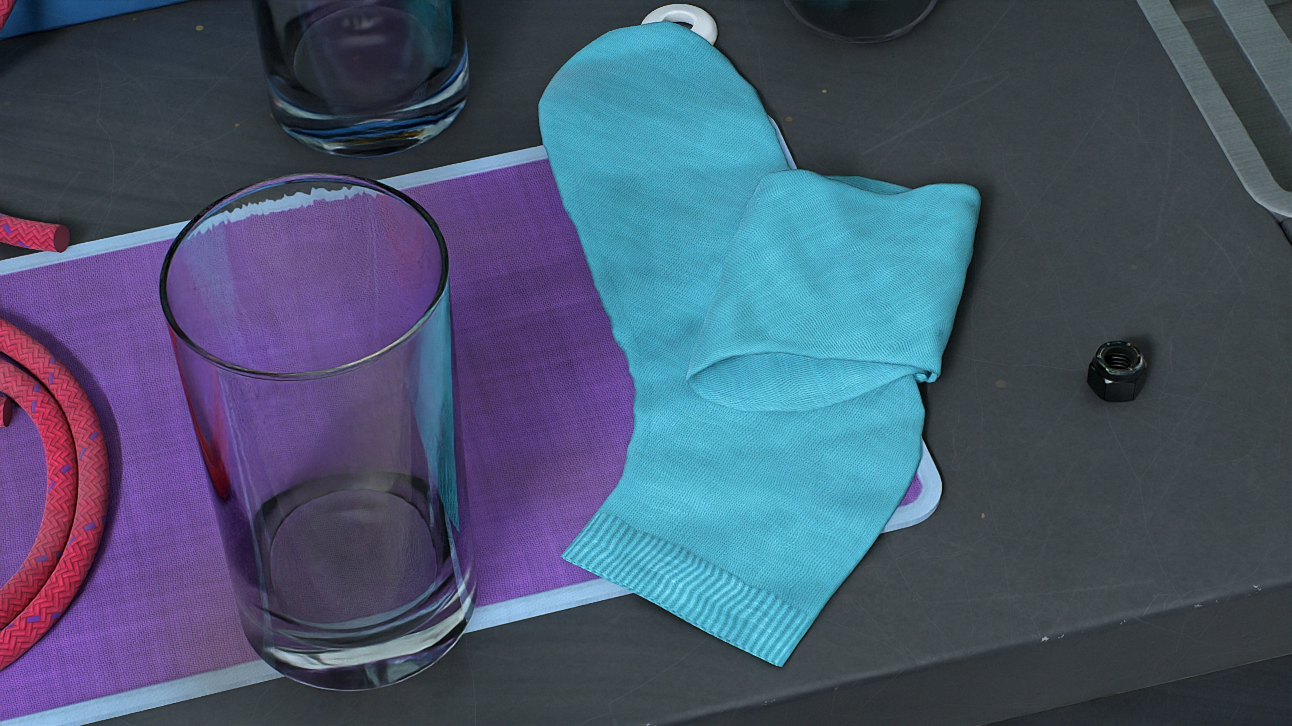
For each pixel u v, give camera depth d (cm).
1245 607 76.8
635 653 75.5
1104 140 88.3
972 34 91.8
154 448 80.6
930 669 75.2
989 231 85.7
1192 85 89.7
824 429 80.0
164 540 78.3
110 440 80.9
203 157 89.0
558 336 83.0
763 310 81.2
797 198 83.8
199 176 88.4
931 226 83.6
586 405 81.2
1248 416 80.5
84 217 87.4
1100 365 80.4
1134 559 77.1
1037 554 77.4
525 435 80.5
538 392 81.6
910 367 80.6
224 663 75.4
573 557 77.2
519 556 77.6
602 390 81.6
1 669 75.2
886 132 88.8
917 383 81.7
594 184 87.0
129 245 86.1
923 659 75.1
